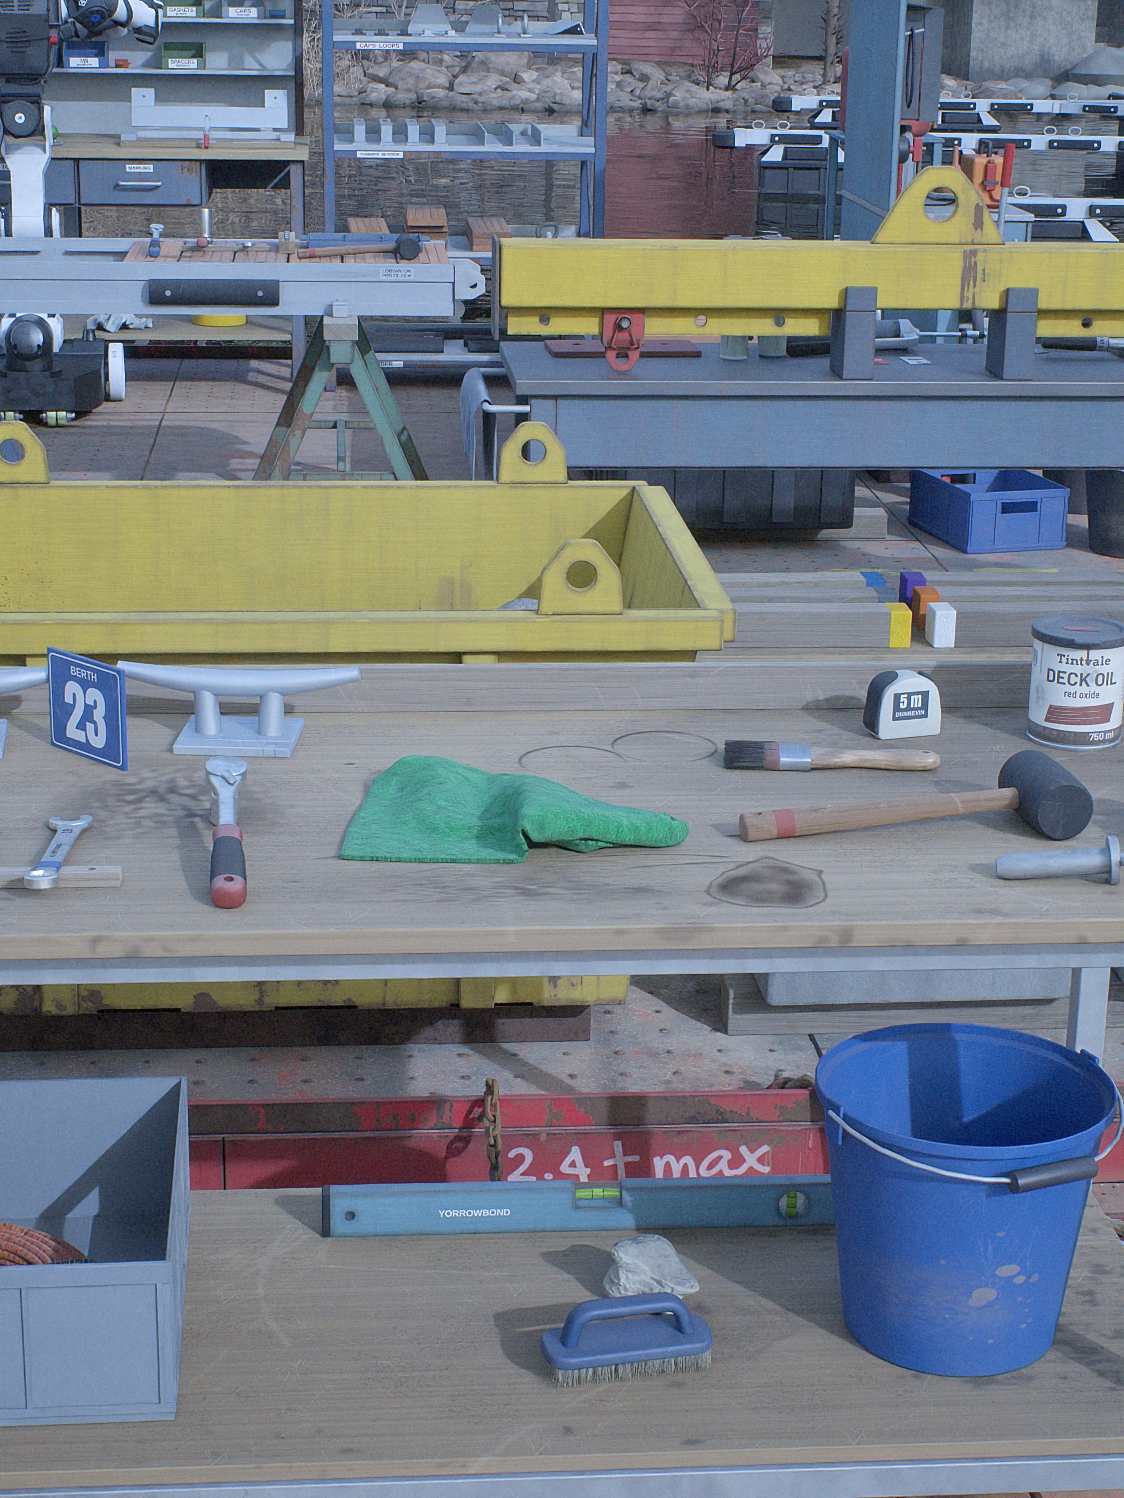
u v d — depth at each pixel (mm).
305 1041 3957
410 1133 3684
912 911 2293
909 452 5076
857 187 8275
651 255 4935
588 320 5003
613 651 3717
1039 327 5080
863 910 2294
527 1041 3988
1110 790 2628
